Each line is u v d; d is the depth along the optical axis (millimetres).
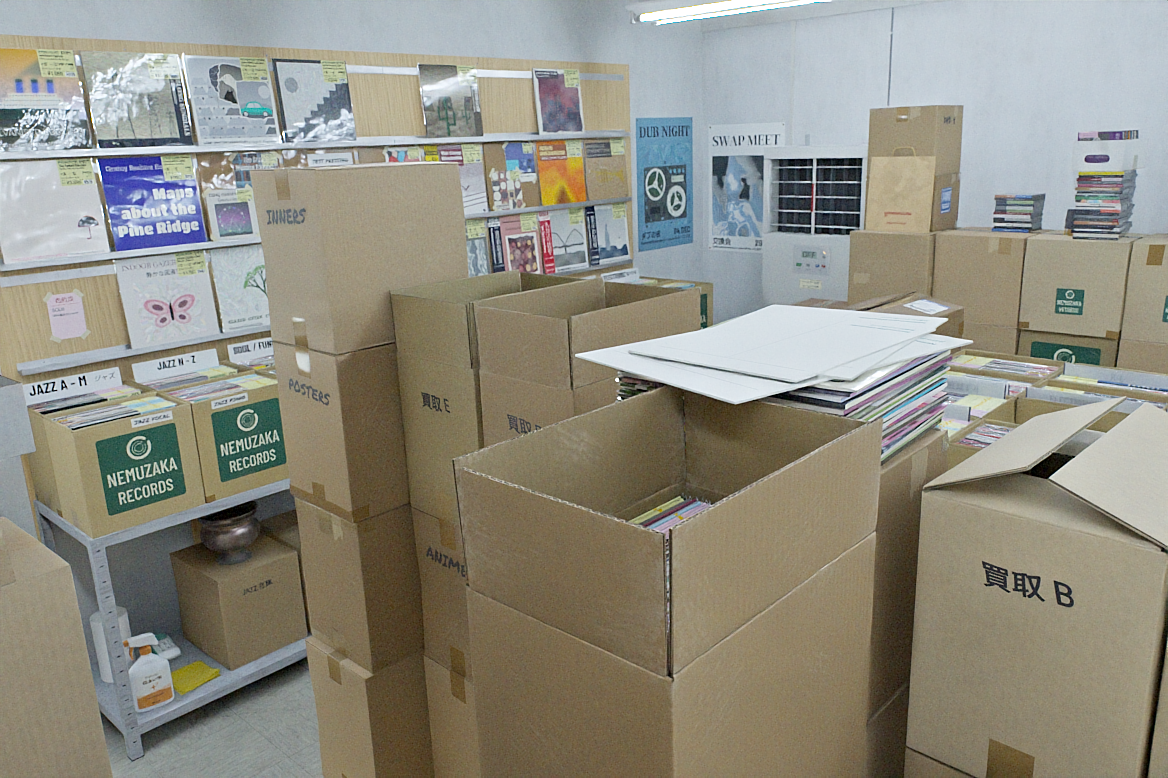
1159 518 922
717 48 5252
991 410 2479
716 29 5202
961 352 3143
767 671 816
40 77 2876
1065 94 4094
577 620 766
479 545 836
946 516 1033
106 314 3139
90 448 2646
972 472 1027
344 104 3649
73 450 2630
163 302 3252
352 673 1988
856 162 4641
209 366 3367
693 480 1096
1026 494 1025
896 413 1122
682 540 684
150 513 2802
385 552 1940
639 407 1026
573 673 784
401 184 1827
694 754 745
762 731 826
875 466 919
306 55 3523
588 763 796
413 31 3885
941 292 3709
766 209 4940
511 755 875
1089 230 3302
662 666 709
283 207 1790
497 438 1692
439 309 1722
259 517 3709
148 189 3160
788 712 859
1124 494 949
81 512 2706
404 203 1839
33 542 997
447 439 1797
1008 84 4245
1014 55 4202
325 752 2175
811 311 1402
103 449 2673
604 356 1176
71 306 3053
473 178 4181
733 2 3895
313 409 1878
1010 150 4301
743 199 5349
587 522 729
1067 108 4101
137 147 3097
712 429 1056
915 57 4506
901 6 4483
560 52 4515
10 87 2819
